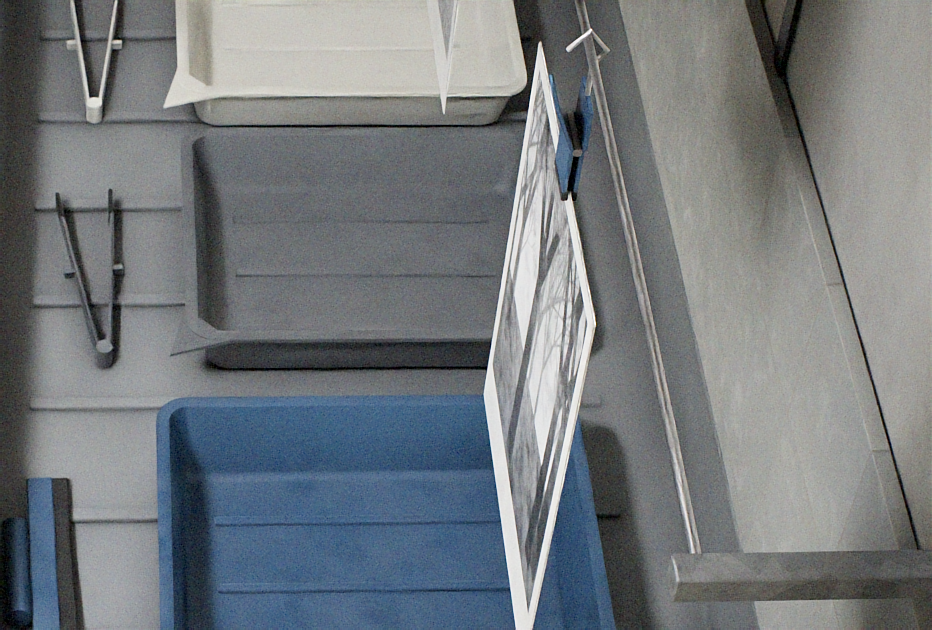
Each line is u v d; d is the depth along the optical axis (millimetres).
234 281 2176
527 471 1124
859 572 771
